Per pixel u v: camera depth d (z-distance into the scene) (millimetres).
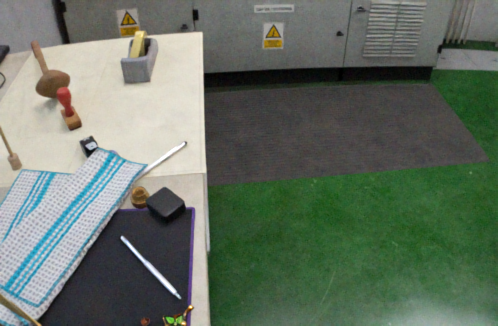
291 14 1964
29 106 796
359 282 1339
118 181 621
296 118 2005
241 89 2210
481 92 2248
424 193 1641
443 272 1354
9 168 655
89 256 526
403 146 1855
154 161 669
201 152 685
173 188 625
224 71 2150
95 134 723
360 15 1997
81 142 663
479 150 1839
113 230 560
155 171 651
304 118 2007
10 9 1342
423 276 1346
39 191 614
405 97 2161
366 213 1565
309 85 2245
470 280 1322
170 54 945
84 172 630
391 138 1896
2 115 775
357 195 1635
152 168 653
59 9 1882
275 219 1545
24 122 754
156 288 494
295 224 1527
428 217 1544
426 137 1907
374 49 2142
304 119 2001
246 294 1310
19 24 1433
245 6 1913
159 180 637
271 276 1361
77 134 723
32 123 751
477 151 1832
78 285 493
